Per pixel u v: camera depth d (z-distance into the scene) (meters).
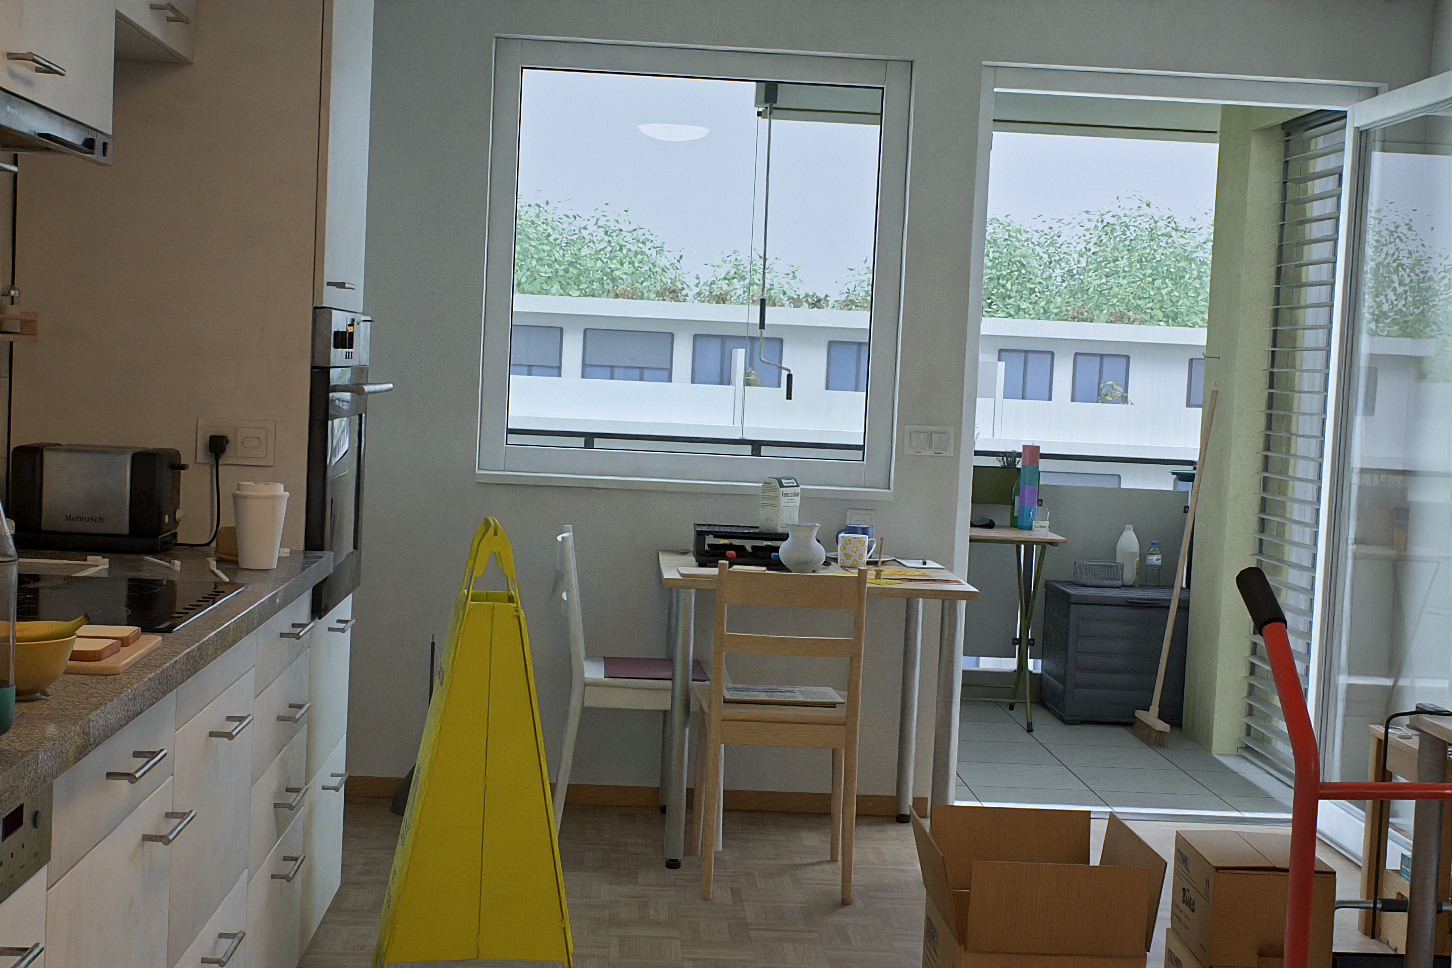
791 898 5.014
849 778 4.994
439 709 4.026
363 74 4.318
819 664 5.964
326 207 3.872
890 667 5.975
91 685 2.294
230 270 3.867
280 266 3.872
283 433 3.891
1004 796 6.359
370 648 5.894
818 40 5.850
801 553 5.272
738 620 5.943
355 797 5.901
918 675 5.889
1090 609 7.699
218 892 3.086
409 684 5.906
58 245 3.848
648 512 5.910
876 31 5.857
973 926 3.488
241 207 3.861
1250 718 7.204
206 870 2.983
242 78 3.846
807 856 5.453
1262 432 7.135
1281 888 3.848
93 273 3.855
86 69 3.084
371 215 5.817
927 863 3.745
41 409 3.866
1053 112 8.150
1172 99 6.029
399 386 5.851
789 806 5.973
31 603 2.924
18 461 3.665
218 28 3.838
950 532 5.959
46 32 2.867
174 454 3.779
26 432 3.867
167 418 3.879
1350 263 5.926
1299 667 7.158
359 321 4.291
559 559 5.482
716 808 4.988
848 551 5.602
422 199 5.822
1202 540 7.519
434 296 5.841
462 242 5.835
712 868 4.975
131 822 2.491
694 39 5.832
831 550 5.944
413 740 5.917
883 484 6.020
